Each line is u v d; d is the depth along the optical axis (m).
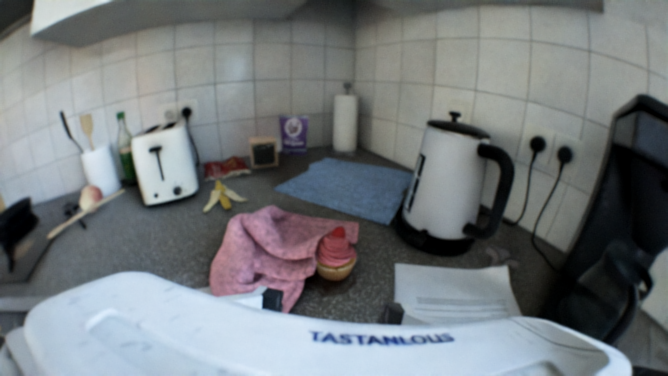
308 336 0.065
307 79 0.876
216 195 0.556
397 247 0.400
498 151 0.271
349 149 0.914
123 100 0.569
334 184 0.637
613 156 0.149
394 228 0.456
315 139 1.007
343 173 0.667
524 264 0.326
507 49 0.370
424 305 0.279
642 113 0.052
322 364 0.051
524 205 0.406
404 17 0.617
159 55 0.574
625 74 0.127
